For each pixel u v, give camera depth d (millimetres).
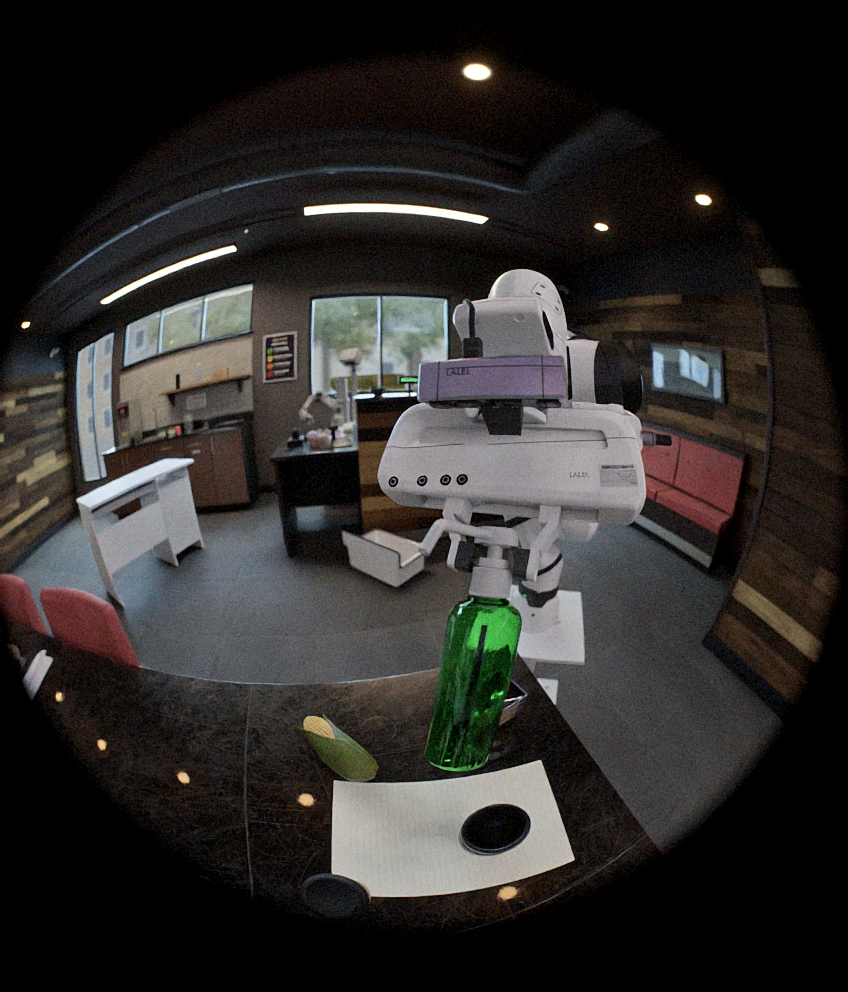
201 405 3211
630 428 188
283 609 1748
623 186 1050
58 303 1035
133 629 1247
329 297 3270
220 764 269
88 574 1587
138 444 2579
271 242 2514
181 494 2102
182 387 3061
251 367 3260
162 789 162
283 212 1901
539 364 163
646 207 1179
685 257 1443
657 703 877
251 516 3059
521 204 1898
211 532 2669
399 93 543
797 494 531
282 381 3421
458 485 227
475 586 201
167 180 680
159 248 1561
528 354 218
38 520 1673
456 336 3731
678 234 1304
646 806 395
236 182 921
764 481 759
